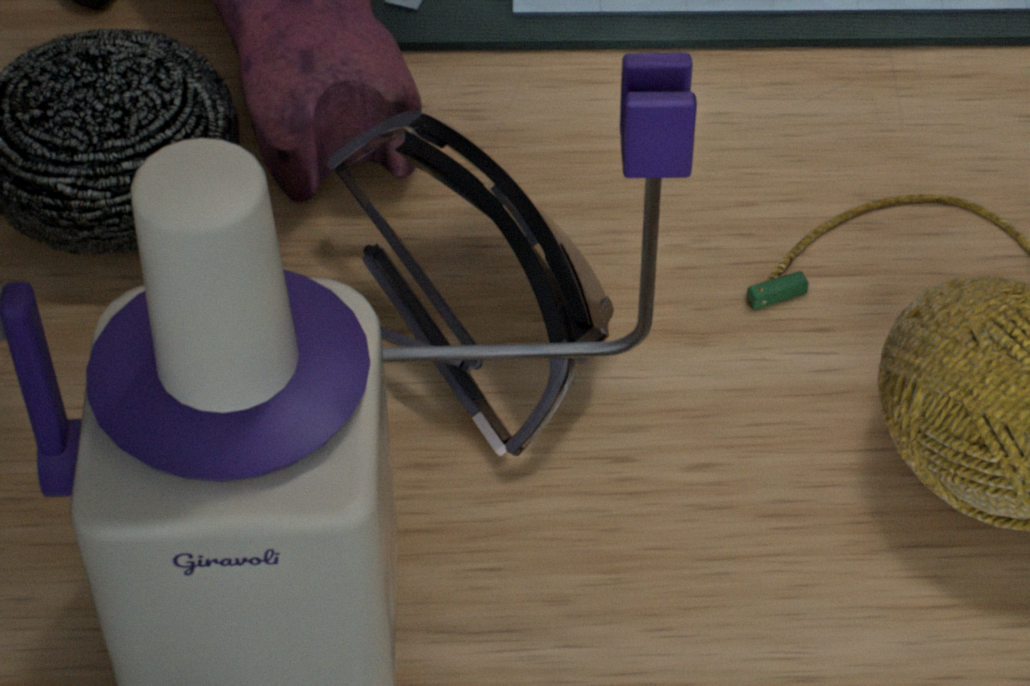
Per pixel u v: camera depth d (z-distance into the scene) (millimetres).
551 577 702
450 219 799
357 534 589
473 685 675
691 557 711
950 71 870
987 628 702
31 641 673
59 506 706
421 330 747
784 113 848
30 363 572
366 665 638
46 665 668
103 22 853
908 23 880
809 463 740
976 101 860
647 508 723
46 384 581
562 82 850
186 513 580
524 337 766
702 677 683
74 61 766
